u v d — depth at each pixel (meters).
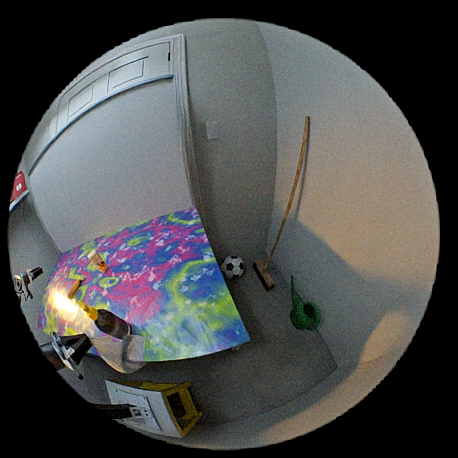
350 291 0.457
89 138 0.294
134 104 0.310
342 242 0.511
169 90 0.329
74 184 0.375
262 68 0.363
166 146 0.512
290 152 0.699
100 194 0.496
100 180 0.457
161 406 0.149
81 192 0.425
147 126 0.415
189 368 0.597
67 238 0.489
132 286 0.357
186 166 0.595
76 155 0.298
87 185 0.428
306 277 0.850
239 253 1.351
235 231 1.160
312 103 0.348
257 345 0.726
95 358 0.393
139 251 0.492
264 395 0.381
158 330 0.253
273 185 0.990
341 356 0.383
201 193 0.871
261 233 1.274
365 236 0.365
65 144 0.207
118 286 0.352
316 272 0.740
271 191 1.020
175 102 0.375
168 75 0.256
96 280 0.361
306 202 0.721
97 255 0.363
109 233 0.633
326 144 0.426
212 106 0.538
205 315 0.292
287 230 0.994
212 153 0.729
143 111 0.356
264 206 1.091
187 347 0.225
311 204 0.684
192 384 0.488
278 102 0.551
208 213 0.979
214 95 0.491
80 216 0.487
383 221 0.256
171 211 0.724
